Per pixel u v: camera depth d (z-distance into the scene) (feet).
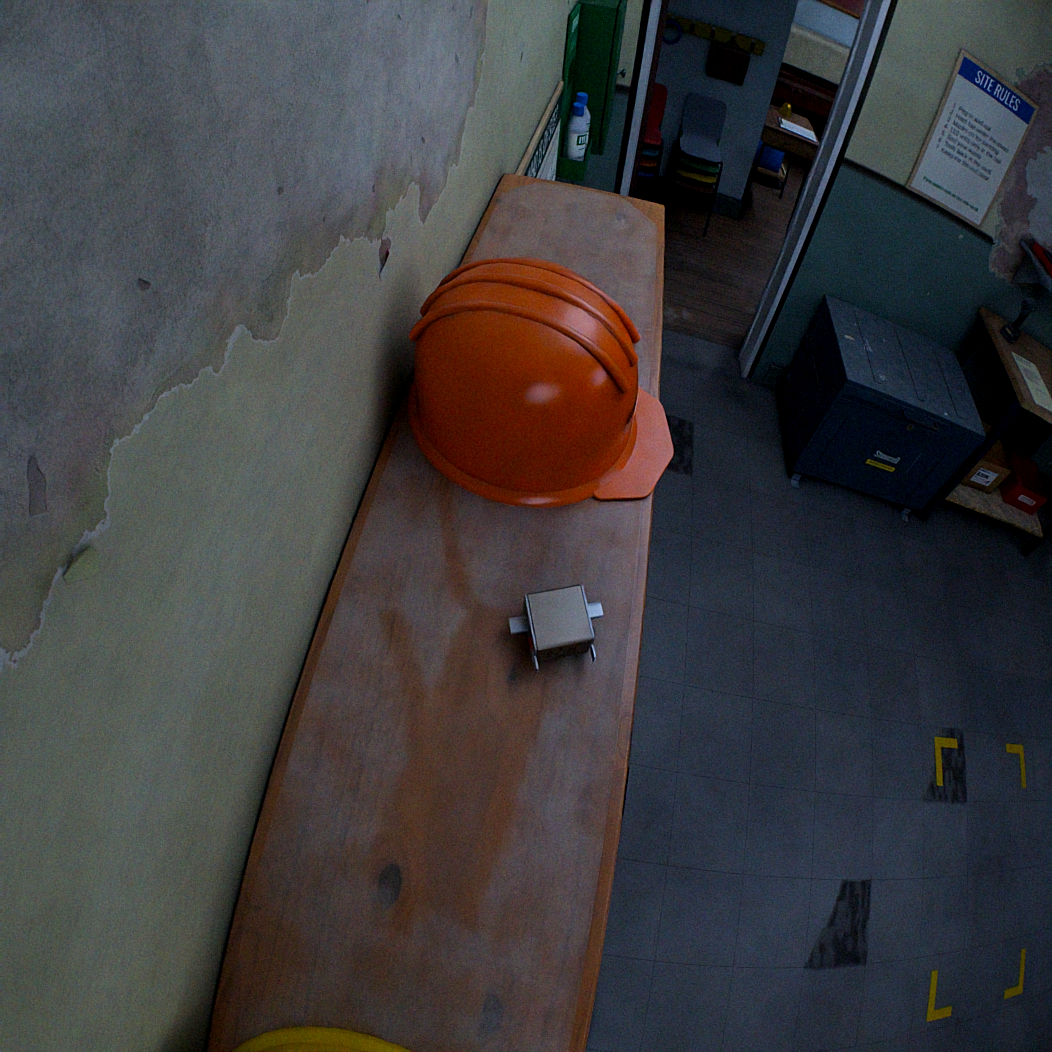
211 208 0.690
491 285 1.455
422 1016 0.994
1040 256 4.946
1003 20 3.195
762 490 7.872
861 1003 4.466
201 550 0.864
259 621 1.120
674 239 11.040
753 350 8.526
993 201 5.039
